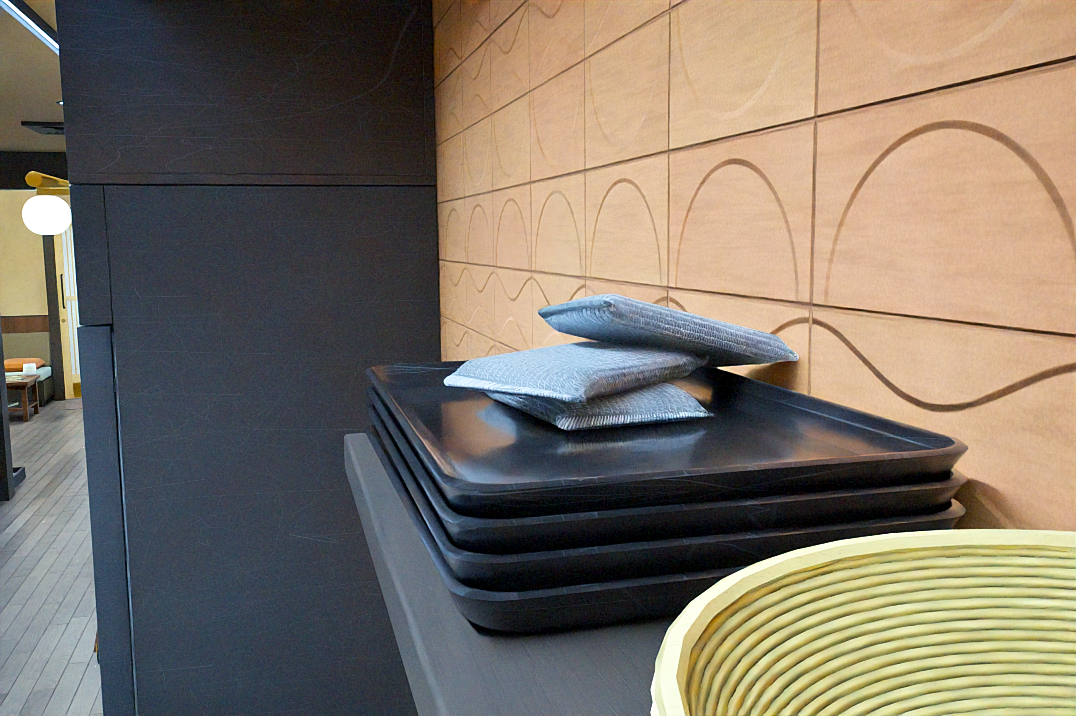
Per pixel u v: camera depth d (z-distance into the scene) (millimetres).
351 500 1733
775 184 558
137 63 1560
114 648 1658
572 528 329
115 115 1561
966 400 411
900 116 445
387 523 475
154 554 1655
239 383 1659
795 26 530
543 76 1020
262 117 1619
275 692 1738
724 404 547
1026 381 377
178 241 1607
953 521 371
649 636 338
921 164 432
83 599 5003
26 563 5576
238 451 1672
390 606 415
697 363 537
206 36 1582
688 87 669
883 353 465
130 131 1569
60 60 1531
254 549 1699
